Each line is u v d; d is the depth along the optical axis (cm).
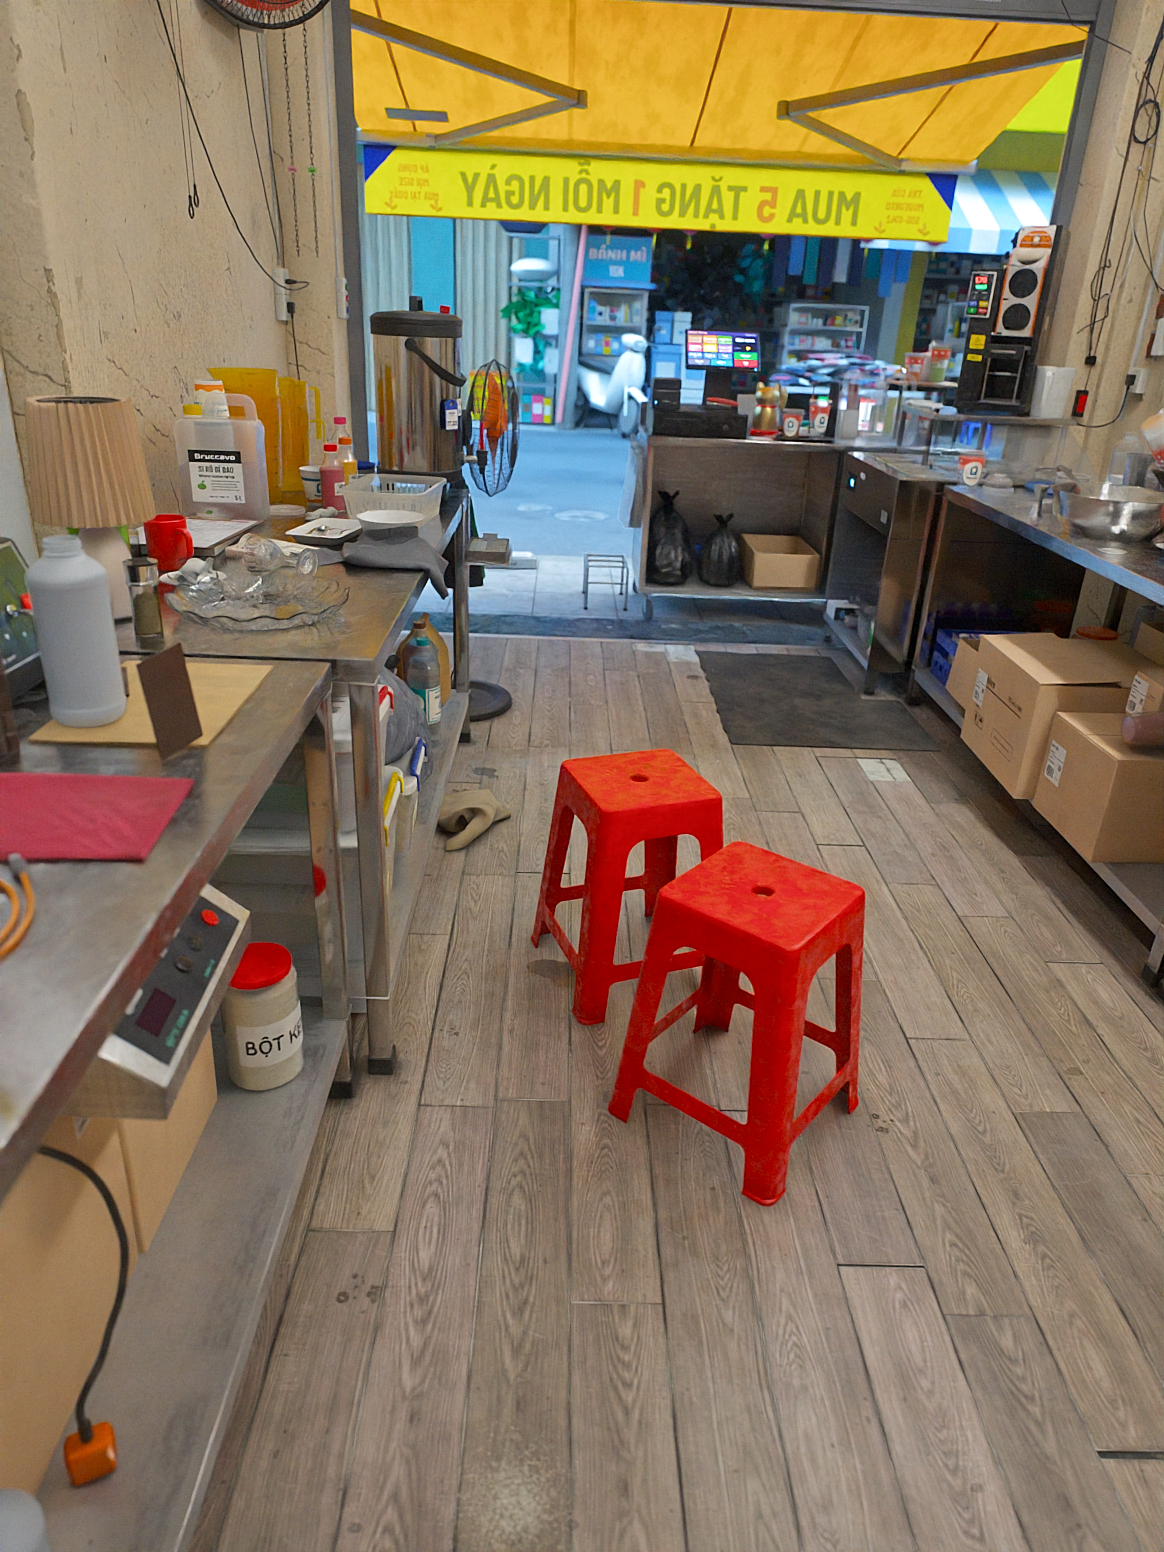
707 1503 122.2
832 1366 138.9
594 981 200.4
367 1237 154.9
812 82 464.3
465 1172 167.3
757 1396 134.6
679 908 161.4
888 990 218.2
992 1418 133.2
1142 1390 137.7
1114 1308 149.1
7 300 188.7
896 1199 166.0
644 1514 120.8
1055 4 369.0
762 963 153.6
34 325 190.5
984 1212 164.4
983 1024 208.9
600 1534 118.6
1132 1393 137.2
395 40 416.8
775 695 385.8
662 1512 121.1
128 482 158.6
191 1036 108.1
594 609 488.3
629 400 1143.6
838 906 162.1
